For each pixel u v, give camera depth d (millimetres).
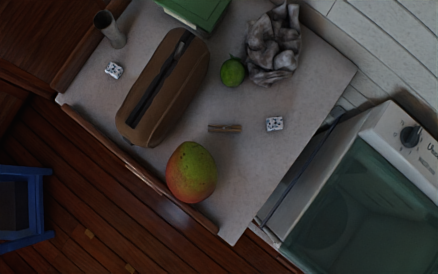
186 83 462
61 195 1477
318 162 688
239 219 560
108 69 563
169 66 447
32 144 1491
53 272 1472
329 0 457
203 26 498
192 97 520
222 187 563
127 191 1459
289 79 561
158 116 458
